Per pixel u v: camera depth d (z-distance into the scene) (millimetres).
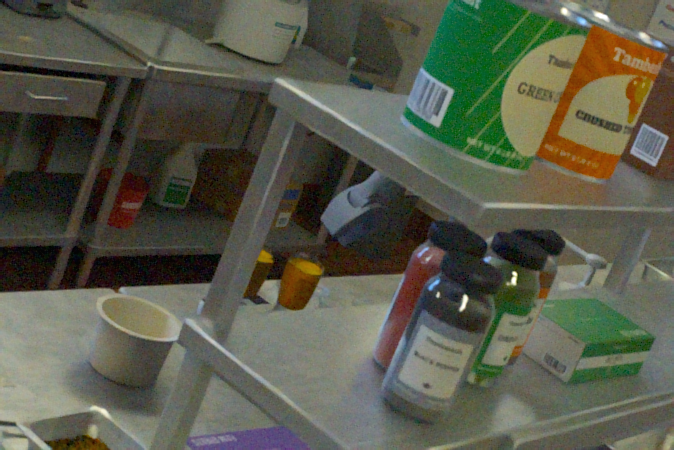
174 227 5254
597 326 1907
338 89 1528
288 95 1449
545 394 1766
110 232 4941
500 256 1654
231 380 1501
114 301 2359
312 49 5861
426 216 7060
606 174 1619
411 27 6533
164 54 5288
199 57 5174
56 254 5084
